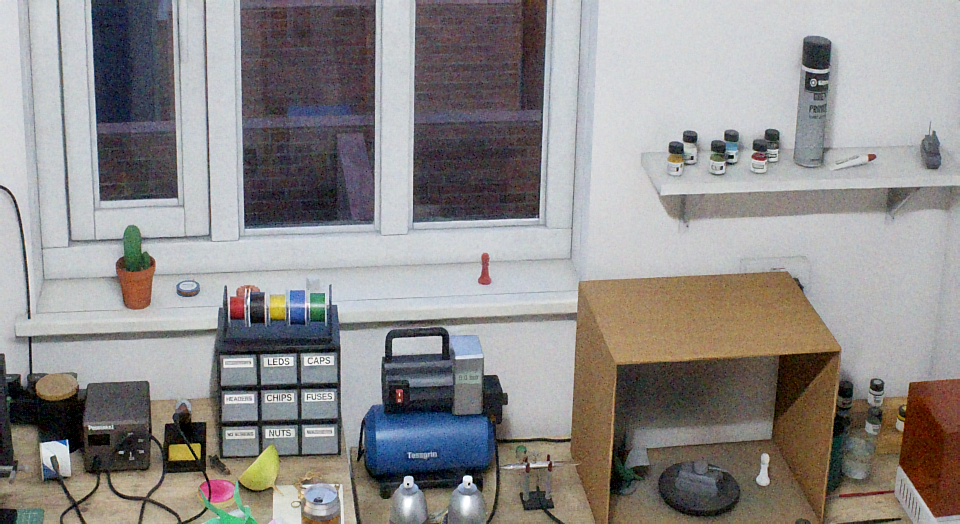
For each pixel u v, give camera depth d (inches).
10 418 113.52
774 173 116.07
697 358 107.93
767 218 122.29
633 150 118.81
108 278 120.78
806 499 116.54
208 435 114.13
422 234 123.82
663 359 107.55
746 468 120.23
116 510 105.22
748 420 122.92
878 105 120.83
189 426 113.81
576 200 123.85
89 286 119.47
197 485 108.34
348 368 120.67
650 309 114.02
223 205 120.56
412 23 119.23
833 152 120.30
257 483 106.77
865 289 125.63
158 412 116.68
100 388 111.85
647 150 118.99
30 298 115.01
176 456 109.81
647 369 120.11
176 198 120.98
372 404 121.91
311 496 98.78
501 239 124.95
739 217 121.89
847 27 118.44
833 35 118.46
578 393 118.73
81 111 117.22
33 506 105.11
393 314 118.15
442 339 115.14
